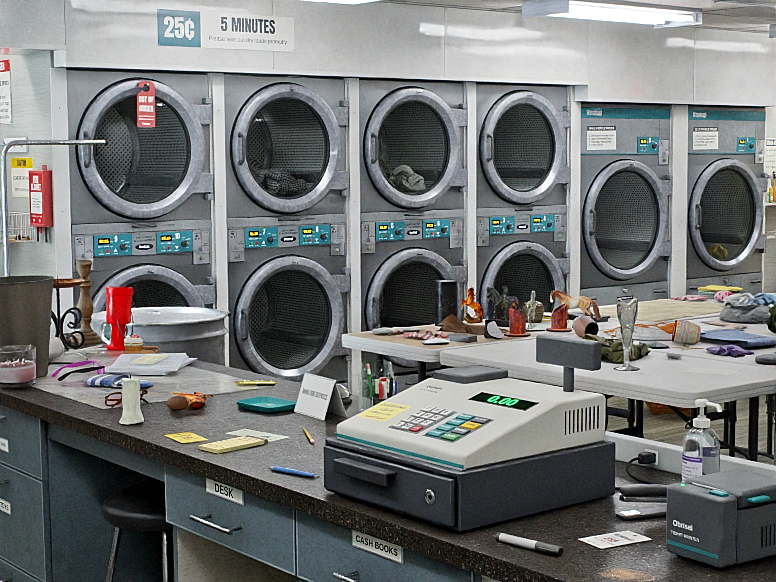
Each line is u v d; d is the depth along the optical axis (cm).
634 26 975.8
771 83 1078.5
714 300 684.5
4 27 689.3
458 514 240.8
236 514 297.6
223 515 302.0
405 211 876.7
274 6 787.4
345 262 851.6
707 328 575.7
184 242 776.5
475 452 243.2
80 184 737.7
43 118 733.1
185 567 325.9
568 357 264.8
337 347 846.5
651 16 859.7
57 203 729.0
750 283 1102.5
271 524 286.6
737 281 1092.2
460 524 240.7
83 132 730.5
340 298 844.6
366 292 863.6
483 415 257.6
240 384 398.3
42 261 746.5
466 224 909.5
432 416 262.5
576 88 960.3
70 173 733.6
